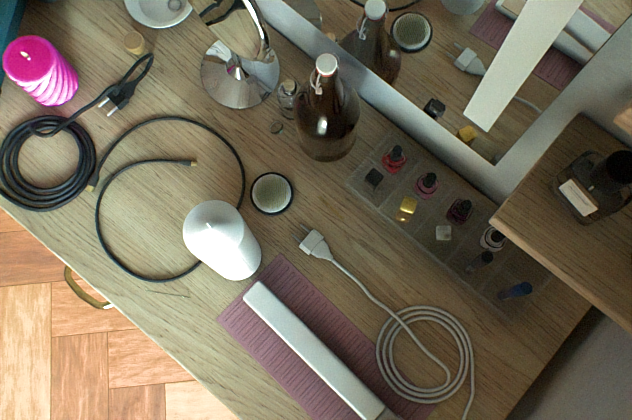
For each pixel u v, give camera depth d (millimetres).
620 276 651
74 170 1069
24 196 1062
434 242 985
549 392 1006
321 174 1064
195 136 1078
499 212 664
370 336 1017
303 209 1054
